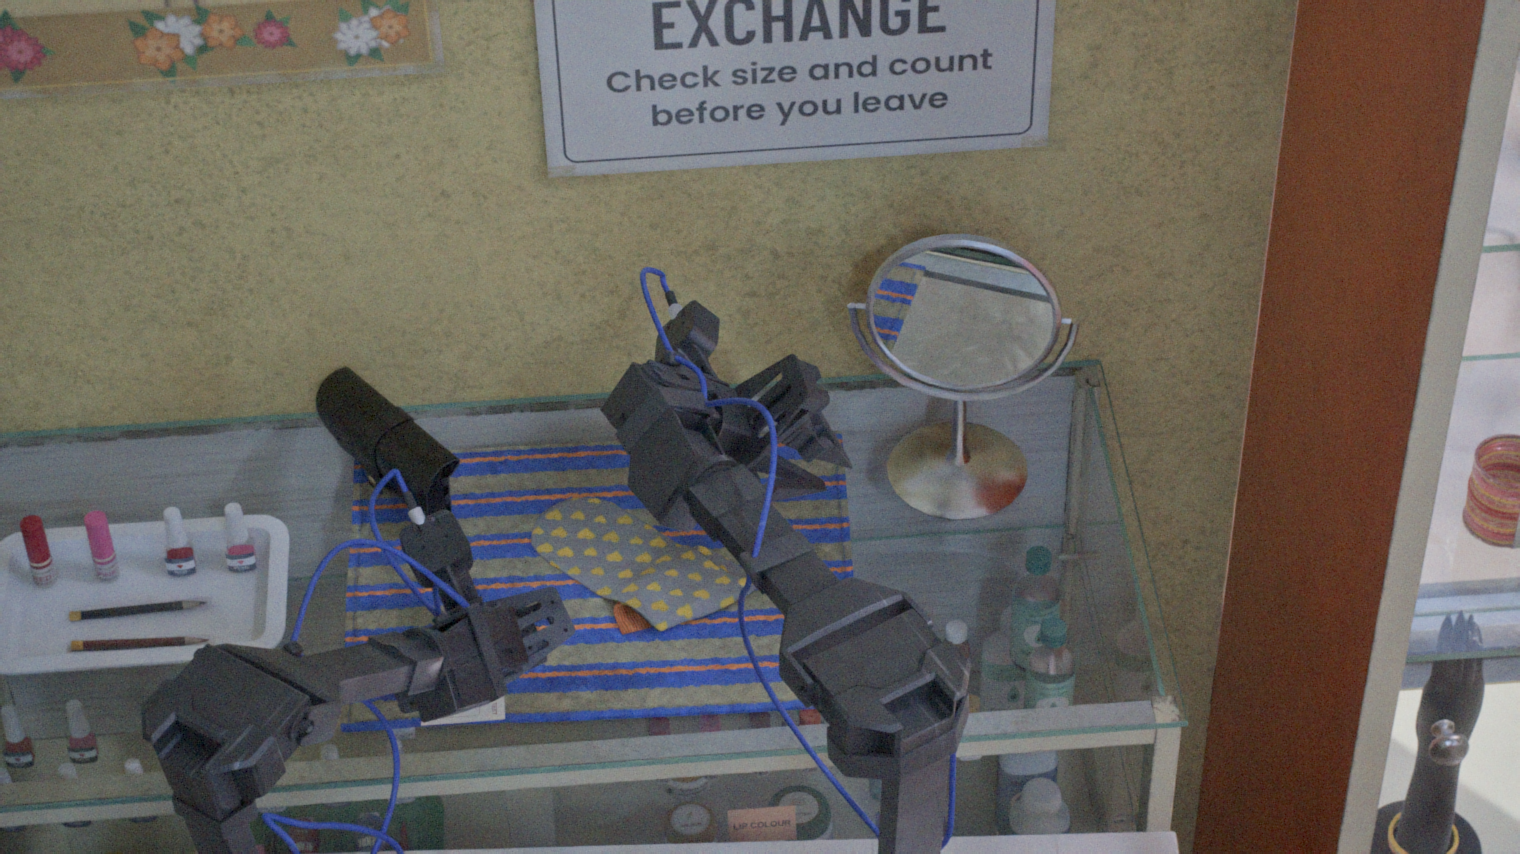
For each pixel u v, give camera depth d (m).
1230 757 3.118
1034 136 2.667
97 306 2.722
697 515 2.146
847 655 2.024
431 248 2.707
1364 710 2.537
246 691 2.008
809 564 2.092
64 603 2.648
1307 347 2.646
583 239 2.714
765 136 2.644
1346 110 2.452
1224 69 2.641
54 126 2.584
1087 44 2.611
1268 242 2.774
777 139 2.647
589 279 2.746
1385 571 2.426
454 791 2.522
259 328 2.754
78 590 2.660
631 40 2.563
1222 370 2.884
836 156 2.665
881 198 2.709
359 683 2.102
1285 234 2.703
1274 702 2.884
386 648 2.167
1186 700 3.203
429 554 2.360
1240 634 3.024
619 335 2.794
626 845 2.481
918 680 2.004
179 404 2.809
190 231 2.673
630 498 2.728
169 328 2.746
